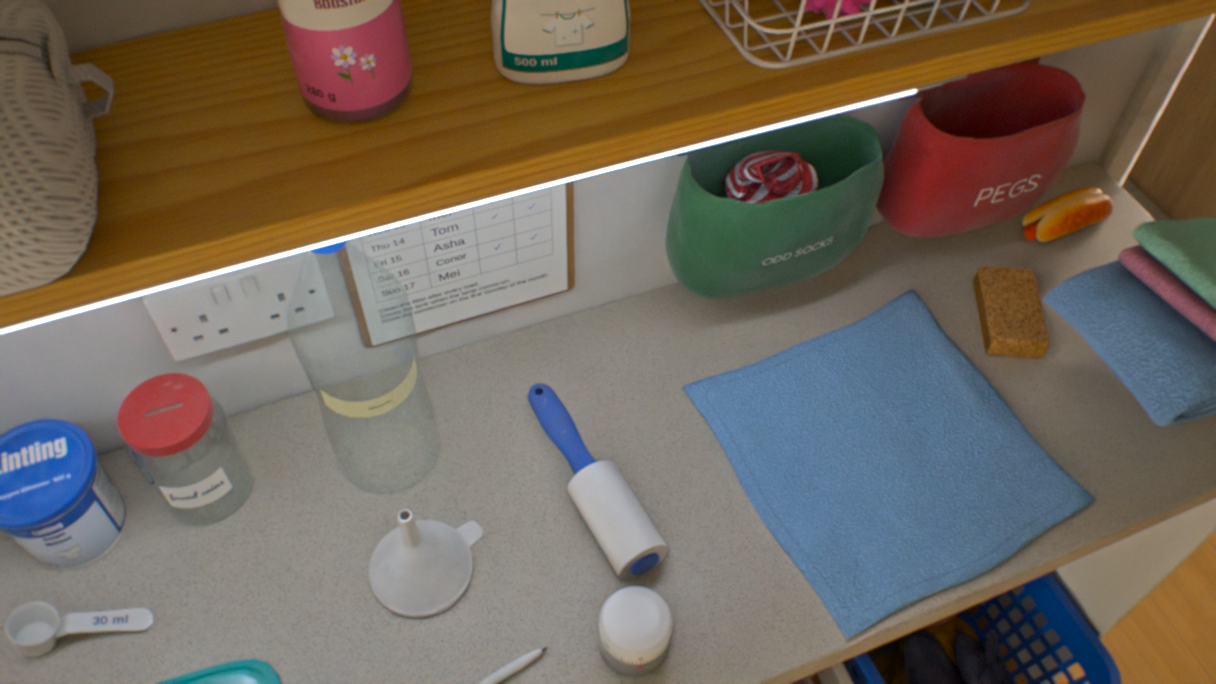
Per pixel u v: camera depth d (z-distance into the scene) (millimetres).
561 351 1071
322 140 614
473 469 979
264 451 986
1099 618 1518
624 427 1013
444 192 600
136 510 942
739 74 663
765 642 878
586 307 1109
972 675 1525
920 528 946
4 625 868
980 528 946
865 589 905
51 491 836
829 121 991
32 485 839
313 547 924
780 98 651
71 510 842
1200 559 1898
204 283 826
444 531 911
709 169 997
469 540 930
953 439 1008
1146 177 2509
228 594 893
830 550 929
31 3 567
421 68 660
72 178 506
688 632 882
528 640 874
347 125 623
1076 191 1189
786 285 1136
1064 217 1163
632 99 644
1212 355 927
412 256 932
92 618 857
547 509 954
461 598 897
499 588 904
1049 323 1110
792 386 1044
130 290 563
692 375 1055
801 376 1052
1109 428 1025
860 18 707
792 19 697
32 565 904
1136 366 942
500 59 640
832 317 1108
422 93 644
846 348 1075
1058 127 996
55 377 884
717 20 695
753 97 649
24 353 849
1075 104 1044
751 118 654
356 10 561
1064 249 1181
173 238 561
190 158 602
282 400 1025
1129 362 947
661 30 692
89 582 896
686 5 711
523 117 631
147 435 838
